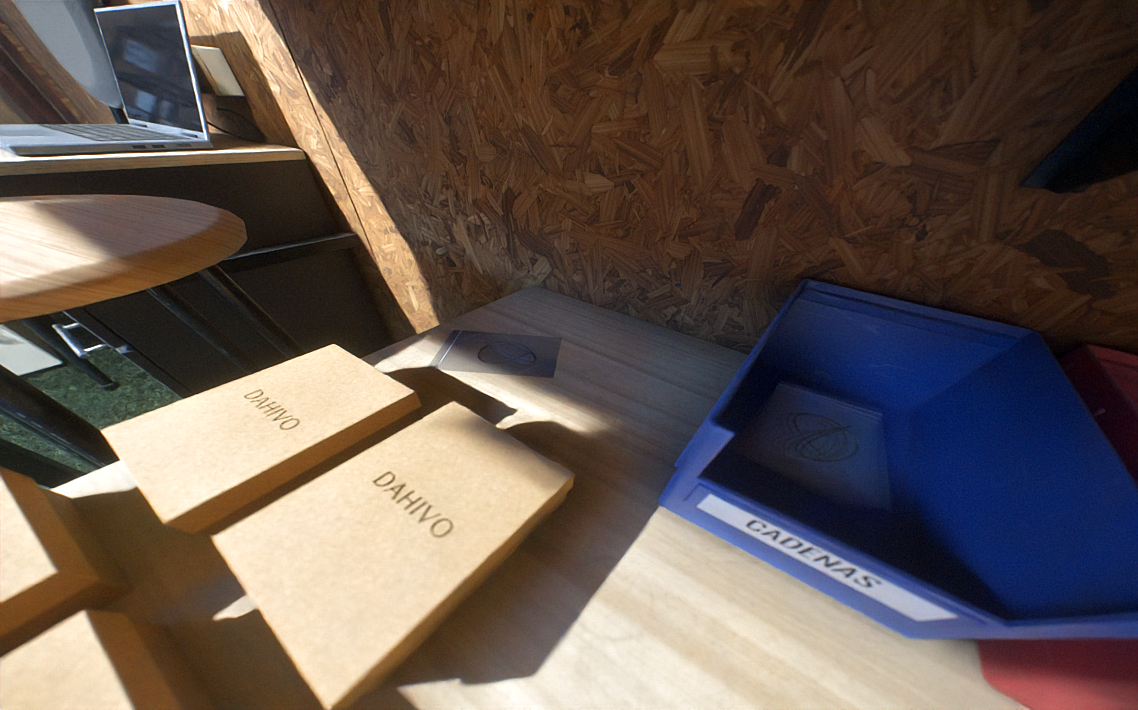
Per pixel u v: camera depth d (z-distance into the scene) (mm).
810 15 220
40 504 187
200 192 542
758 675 169
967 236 245
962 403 266
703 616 188
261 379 257
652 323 444
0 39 1500
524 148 384
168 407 230
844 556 163
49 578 151
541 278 500
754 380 352
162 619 174
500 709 155
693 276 374
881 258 278
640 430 294
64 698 121
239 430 218
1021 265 240
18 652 130
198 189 539
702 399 330
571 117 336
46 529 172
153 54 526
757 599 196
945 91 211
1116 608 122
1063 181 197
